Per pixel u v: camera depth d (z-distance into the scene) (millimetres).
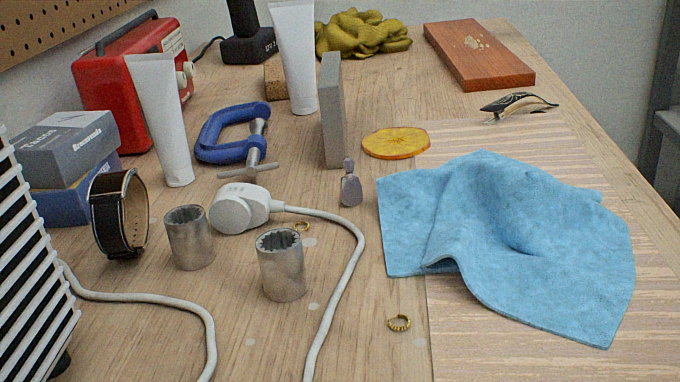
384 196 473
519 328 343
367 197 507
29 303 298
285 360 341
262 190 480
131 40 659
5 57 559
